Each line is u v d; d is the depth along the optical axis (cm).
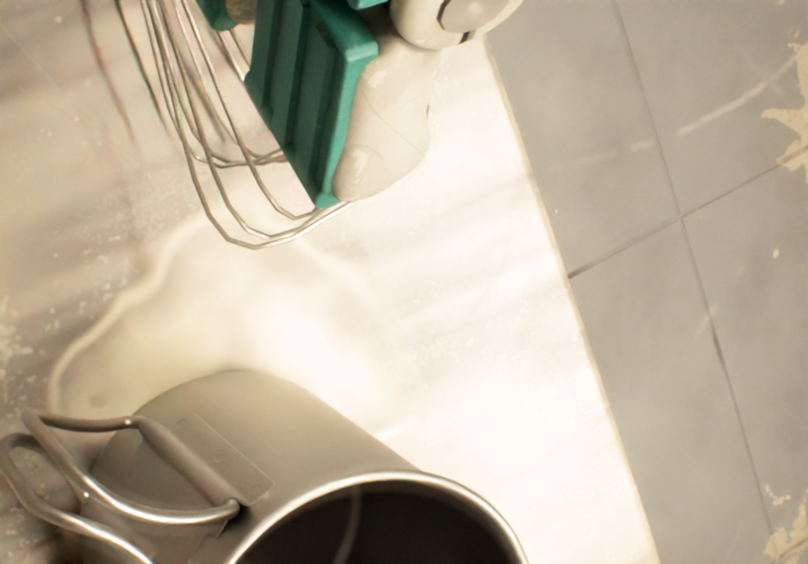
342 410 57.4
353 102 17.1
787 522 184.6
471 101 56.8
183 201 53.4
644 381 172.1
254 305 55.2
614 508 63.1
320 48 16.7
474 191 57.6
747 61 168.6
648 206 167.6
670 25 163.9
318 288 56.0
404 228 56.8
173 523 44.0
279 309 55.6
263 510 45.3
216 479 46.8
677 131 167.0
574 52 160.2
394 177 18.6
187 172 53.2
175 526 47.5
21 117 50.6
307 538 57.6
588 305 167.2
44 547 54.0
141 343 53.8
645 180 166.7
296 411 51.2
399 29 16.5
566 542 62.5
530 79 158.9
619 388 171.0
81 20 50.7
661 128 166.1
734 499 180.6
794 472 183.3
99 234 52.5
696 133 168.0
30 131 50.8
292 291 55.6
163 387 54.4
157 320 53.9
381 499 56.4
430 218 57.1
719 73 167.5
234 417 50.8
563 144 161.9
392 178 18.6
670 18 163.7
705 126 168.3
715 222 171.3
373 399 57.7
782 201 174.3
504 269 58.8
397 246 56.8
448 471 59.7
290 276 55.5
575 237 164.8
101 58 51.2
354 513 58.0
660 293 170.5
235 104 53.4
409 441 58.7
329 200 18.5
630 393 171.7
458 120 56.7
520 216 58.5
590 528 62.8
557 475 61.6
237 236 54.4
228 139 53.5
